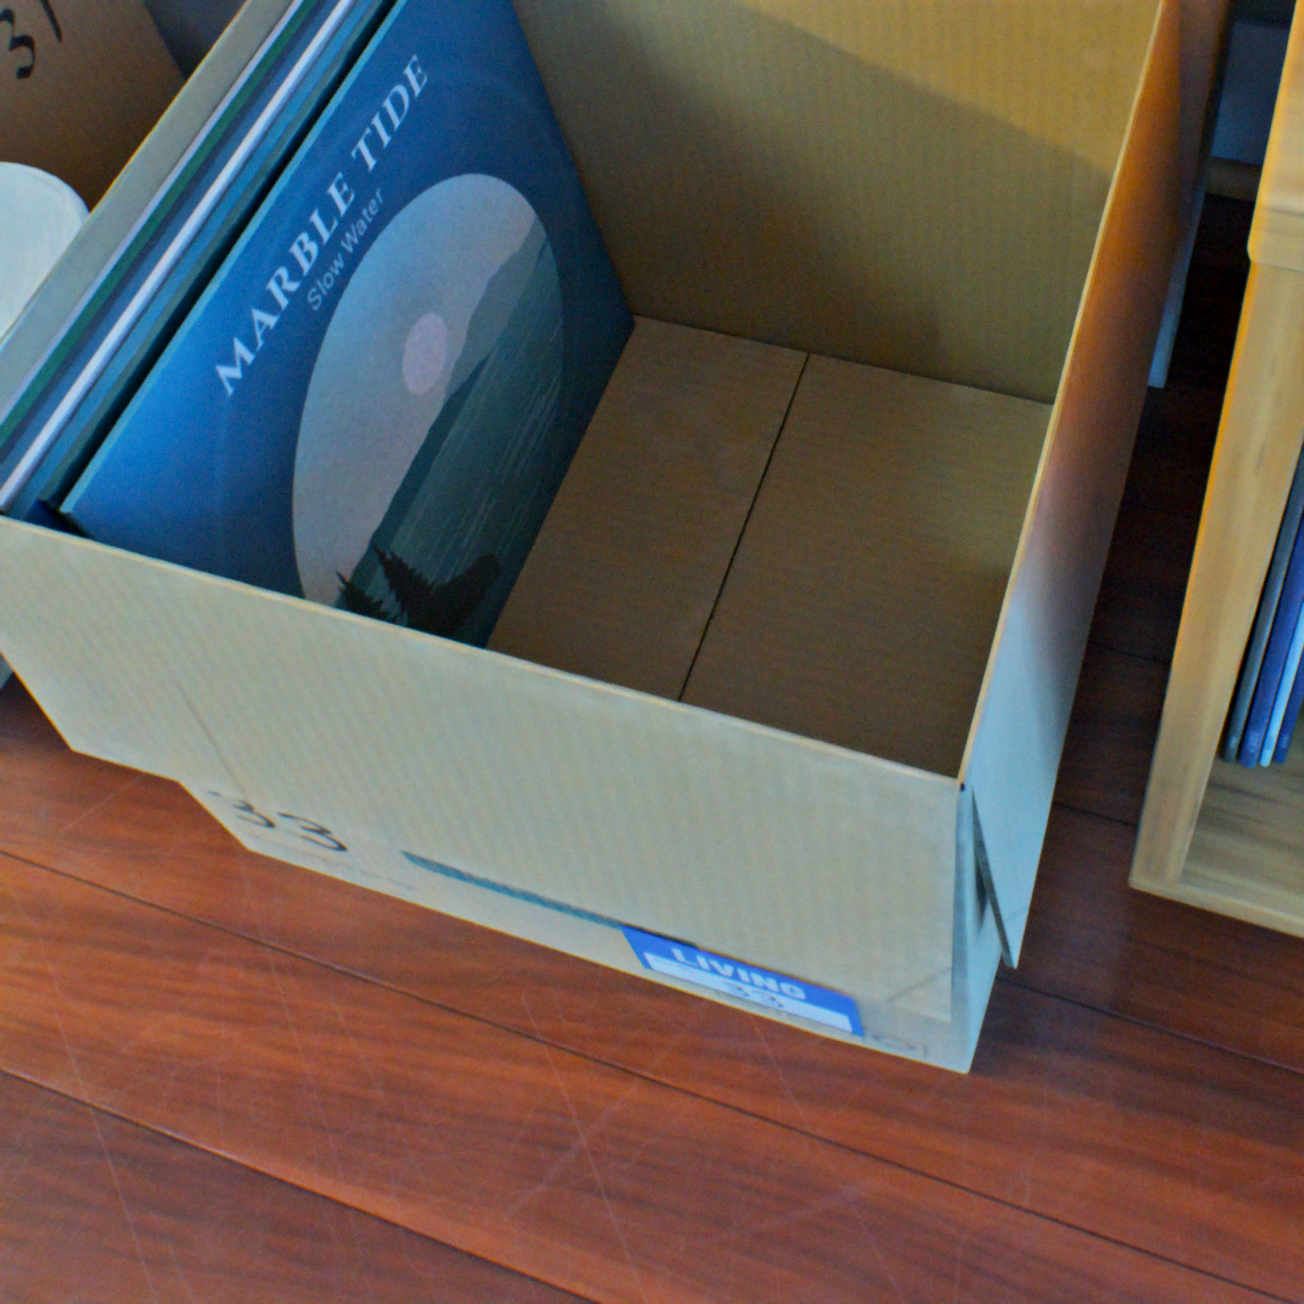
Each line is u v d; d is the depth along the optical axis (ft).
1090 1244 2.182
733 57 2.513
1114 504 2.181
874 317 2.943
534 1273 2.214
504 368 2.680
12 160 2.564
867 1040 2.302
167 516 1.939
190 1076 2.406
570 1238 2.237
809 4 2.372
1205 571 1.402
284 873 2.581
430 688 1.639
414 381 2.421
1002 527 2.824
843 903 1.688
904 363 3.026
